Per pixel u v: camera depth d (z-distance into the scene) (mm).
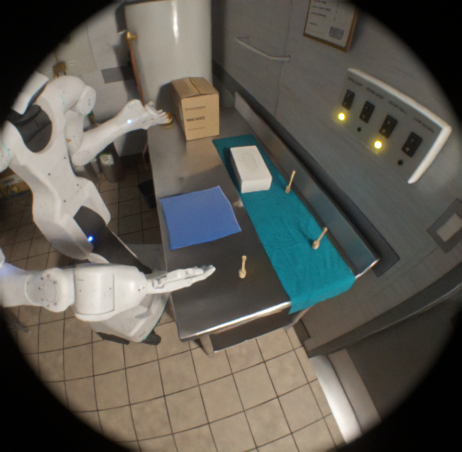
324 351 1072
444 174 408
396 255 576
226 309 611
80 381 1125
